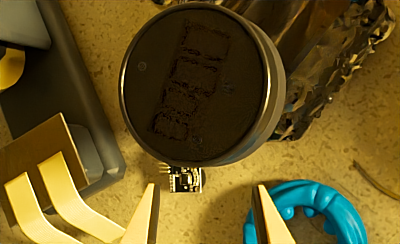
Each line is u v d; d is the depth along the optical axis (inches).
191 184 15.10
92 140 15.64
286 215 14.07
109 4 16.89
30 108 16.71
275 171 14.80
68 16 17.42
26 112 16.76
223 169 15.33
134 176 16.32
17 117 16.87
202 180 15.30
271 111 10.55
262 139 10.93
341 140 14.21
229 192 15.24
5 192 15.38
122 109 11.32
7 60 15.65
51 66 16.50
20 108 16.85
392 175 13.73
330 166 14.28
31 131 15.15
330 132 14.32
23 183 15.11
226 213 15.25
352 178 14.07
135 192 16.29
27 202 15.04
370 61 14.04
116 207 16.50
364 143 14.00
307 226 14.43
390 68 13.86
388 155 13.78
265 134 10.87
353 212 13.46
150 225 7.24
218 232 15.30
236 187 15.17
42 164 14.91
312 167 14.45
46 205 14.86
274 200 13.90
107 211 16.60
